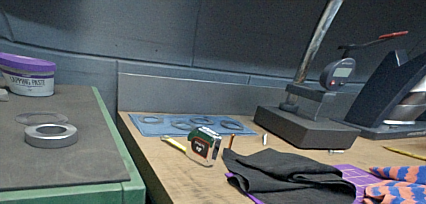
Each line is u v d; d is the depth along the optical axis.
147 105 0.629
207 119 0.634
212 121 0.621
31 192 0.187
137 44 0.575
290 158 0.423
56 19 0.502
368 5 0.764
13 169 0.204
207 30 0.618
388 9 0.797
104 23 0.531
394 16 0.818
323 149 0.562
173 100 0.648
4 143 0.244
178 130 0.530
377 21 0.804
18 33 0.495
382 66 0.688
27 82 0.392
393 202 0.316
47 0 0.487
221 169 0.394
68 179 0.202
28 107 0.354
